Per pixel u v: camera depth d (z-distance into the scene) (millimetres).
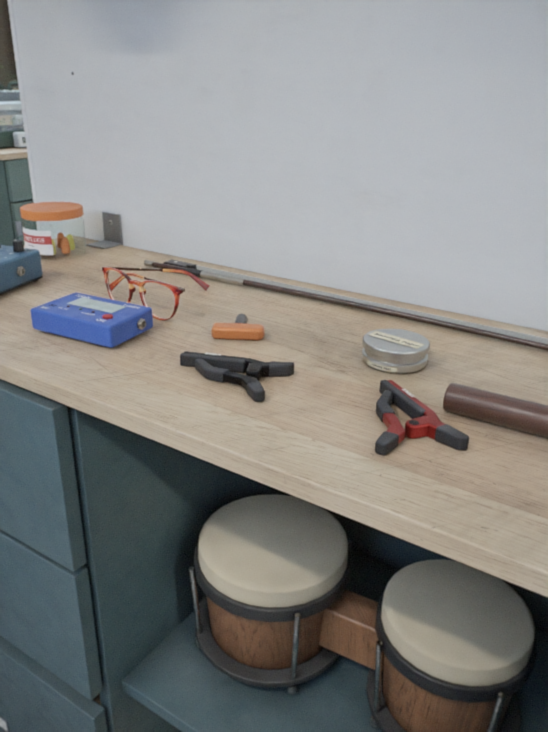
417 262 786
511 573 380
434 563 726
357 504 428
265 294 828
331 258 851
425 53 702
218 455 487
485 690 606
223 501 860
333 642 748
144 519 724
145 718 827
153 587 771
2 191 2310
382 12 712
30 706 834
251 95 837
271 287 831
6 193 2302
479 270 747
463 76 688
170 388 573
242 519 793
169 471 742
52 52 1006
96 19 937
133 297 807
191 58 869
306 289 821
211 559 727
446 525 403
